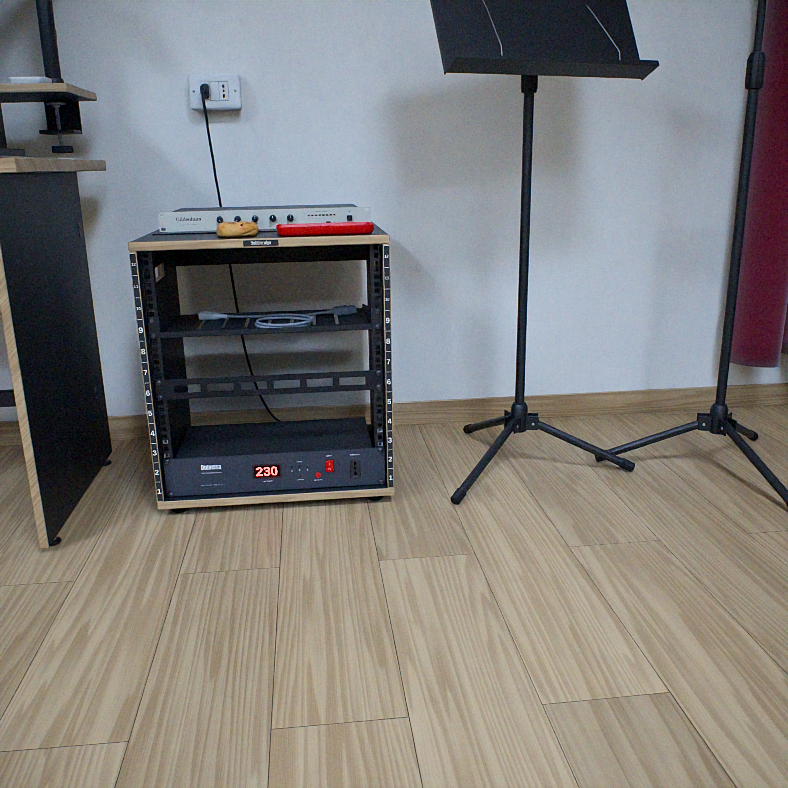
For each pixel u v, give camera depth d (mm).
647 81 2055
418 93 2000
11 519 1681
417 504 1722
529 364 2248
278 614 1307
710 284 2240
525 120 1675
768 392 2348
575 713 1058
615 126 2080
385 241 1556
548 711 1063
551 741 1007
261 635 1249
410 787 937
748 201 2068
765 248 2053
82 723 1054
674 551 1492
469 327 2196
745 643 1203
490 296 2177
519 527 1604
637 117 2079
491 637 1233
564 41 1611
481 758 981
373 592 1370
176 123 1956
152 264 1539
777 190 2003
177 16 1886
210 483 1682
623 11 1679
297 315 1733
